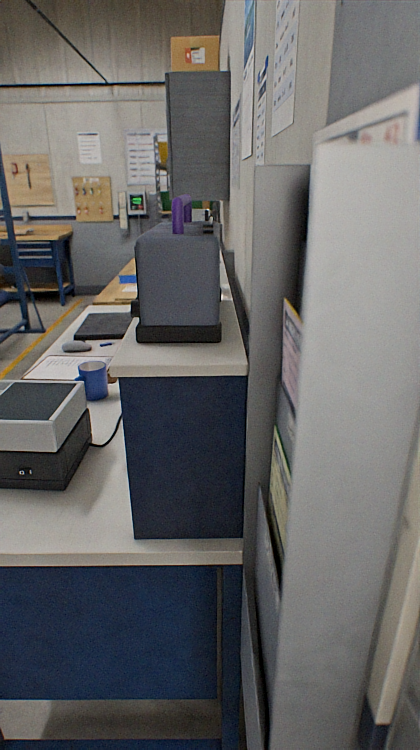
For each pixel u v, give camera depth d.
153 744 1.119
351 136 0.310
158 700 1.384
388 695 0.325
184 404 0.687
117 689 1.069
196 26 5.222
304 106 0.555
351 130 0.310
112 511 0.863
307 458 0.270
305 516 0.287
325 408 0.256
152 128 5.633
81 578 0.925
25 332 4.835
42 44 5.287
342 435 0.263
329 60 0.442
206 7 5.150
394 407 0.256
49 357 1.624
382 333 0.238
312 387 0.251
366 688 0.357
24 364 4.006
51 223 6.083
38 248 5.599
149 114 5.572
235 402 0.685
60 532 0.812
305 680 0.352
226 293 1.060
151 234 0.696
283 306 0.515
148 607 0.959
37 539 0.796
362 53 0.339
